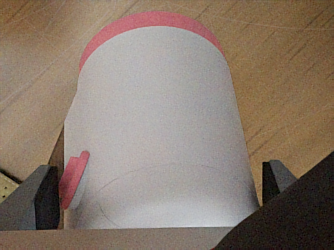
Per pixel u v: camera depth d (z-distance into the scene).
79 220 0.253
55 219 0.256
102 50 0.286
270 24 0.421
